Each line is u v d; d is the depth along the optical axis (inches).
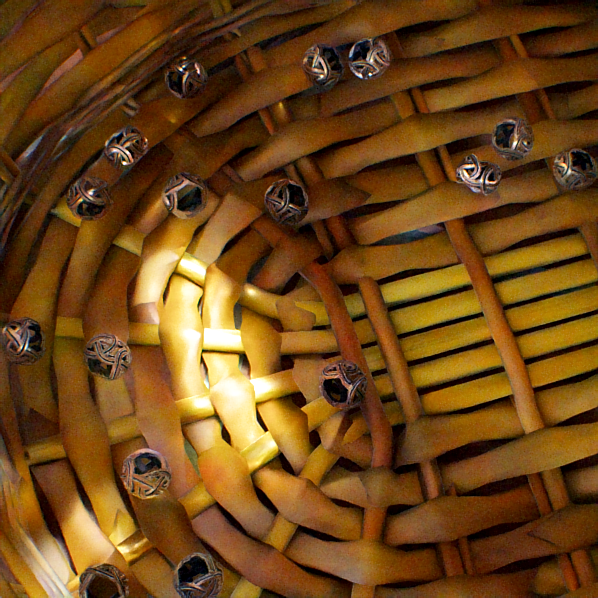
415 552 15.91
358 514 16.04
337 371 15.85
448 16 18.35
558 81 18.02
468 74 18.08
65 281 16.57
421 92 17.84
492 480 16.21
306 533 15.89
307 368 16.33
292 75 17.65
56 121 16.68
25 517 15.47
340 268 16.88
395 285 16.82
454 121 17.69
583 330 16.85
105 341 15.68
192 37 18.15
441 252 17.23
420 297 16.95
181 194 17.01
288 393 16.33
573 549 15.92
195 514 15.75
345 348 16.39
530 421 16.41
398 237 17.51
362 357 16.36
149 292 16.61
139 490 15.27
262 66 17.65
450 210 17.14
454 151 17.93
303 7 18.06
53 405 16.09
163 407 16.00
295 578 15.59
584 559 15.92
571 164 16.96
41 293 16.39
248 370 16.68
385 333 16.48
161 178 17.05
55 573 15.12
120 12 16.60
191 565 15.39
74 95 16.64
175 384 16.30
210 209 17.12
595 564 16.11
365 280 16.72
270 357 16.43
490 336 16.79
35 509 15.56
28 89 16.06
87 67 16.59
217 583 15.07
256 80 17.55
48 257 16.66
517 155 17.27
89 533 15.49
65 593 15.05
